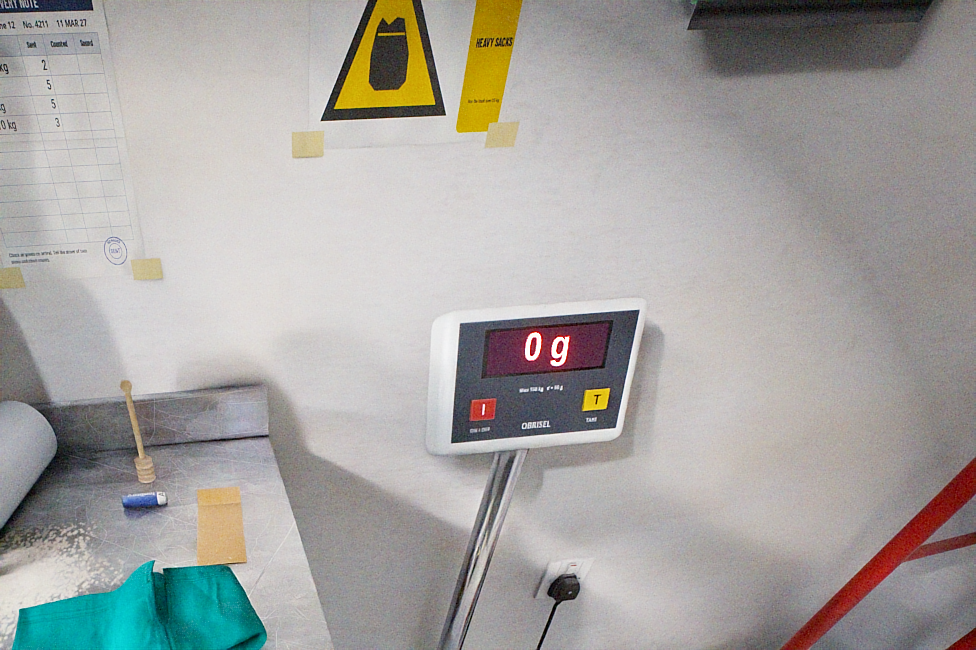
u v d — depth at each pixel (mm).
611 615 1076
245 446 660
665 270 623
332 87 475
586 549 933
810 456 852
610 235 590
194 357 621
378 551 871
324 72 468
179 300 578
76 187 500
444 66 475
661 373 715
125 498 554
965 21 502
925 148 572
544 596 993
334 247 562
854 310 689
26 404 582
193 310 586
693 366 714
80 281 553
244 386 643
